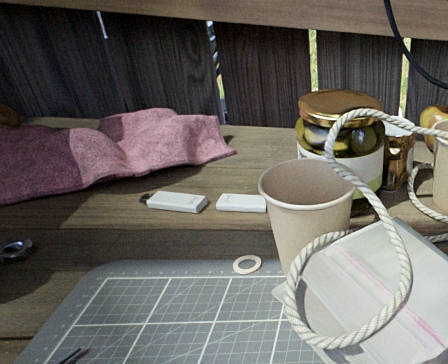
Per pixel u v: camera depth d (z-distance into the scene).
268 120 0.718
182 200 0.447
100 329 0.313
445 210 0.500
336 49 0.669
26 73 0.630
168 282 0.358
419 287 0.294
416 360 0.249
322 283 0.293
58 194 0.448
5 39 0.602
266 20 0.557
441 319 0.274
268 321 0.335
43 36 0.606
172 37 0.629
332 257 0.308
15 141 0.511
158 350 0.303
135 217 0.430
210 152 0.547
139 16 0.608
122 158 0.464
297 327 0.269
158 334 0.314
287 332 0.328
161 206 0.441
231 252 0.403
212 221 0.438
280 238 0.344
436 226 0.474
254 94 0.691
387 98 0.724
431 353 0.251
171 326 0.321
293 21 0.562
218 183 0.499
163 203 0.440
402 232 0.343
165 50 0.637
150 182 0.485
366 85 0.707
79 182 0.447
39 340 0.300
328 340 0.258
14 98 0.654
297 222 0.325
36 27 0.599
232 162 0.543
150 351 0.302
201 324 0.326
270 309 0.346
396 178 0.520
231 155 0.558
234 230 0.435
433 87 0.724
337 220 0.340
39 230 0.399
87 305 0.329
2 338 0.306
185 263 0.379
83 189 0.460
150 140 0.493
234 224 0.438
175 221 0.432
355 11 0.565
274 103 0.703
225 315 0.336
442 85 0.589
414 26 0.585
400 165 0.514
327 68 0.683
